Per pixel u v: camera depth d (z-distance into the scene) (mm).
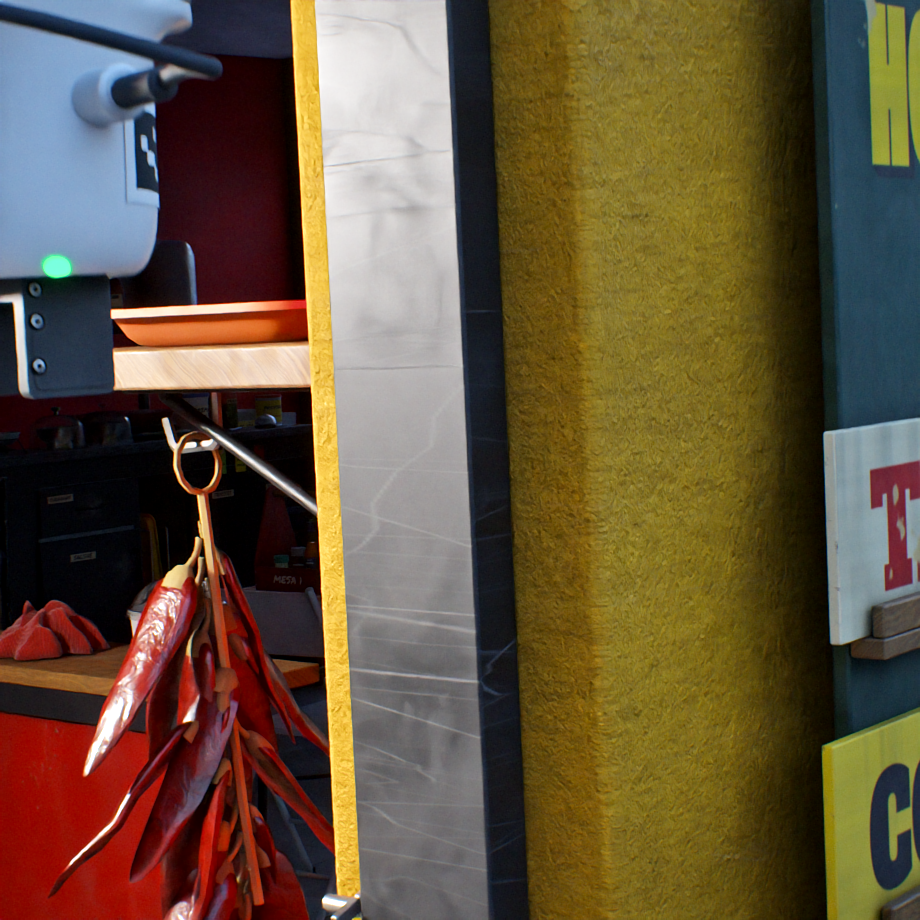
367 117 778
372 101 776
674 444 797
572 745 774
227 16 8351
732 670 832
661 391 789
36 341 406
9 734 2031
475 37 760
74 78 390
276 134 9777
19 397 8729
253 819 1087
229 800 1172
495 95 770
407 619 788
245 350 926
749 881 845
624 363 769
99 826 1952
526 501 778
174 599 1067
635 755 778
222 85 9525
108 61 394
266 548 5169
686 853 807
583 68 748
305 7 829
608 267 760
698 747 813
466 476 762
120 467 6994
